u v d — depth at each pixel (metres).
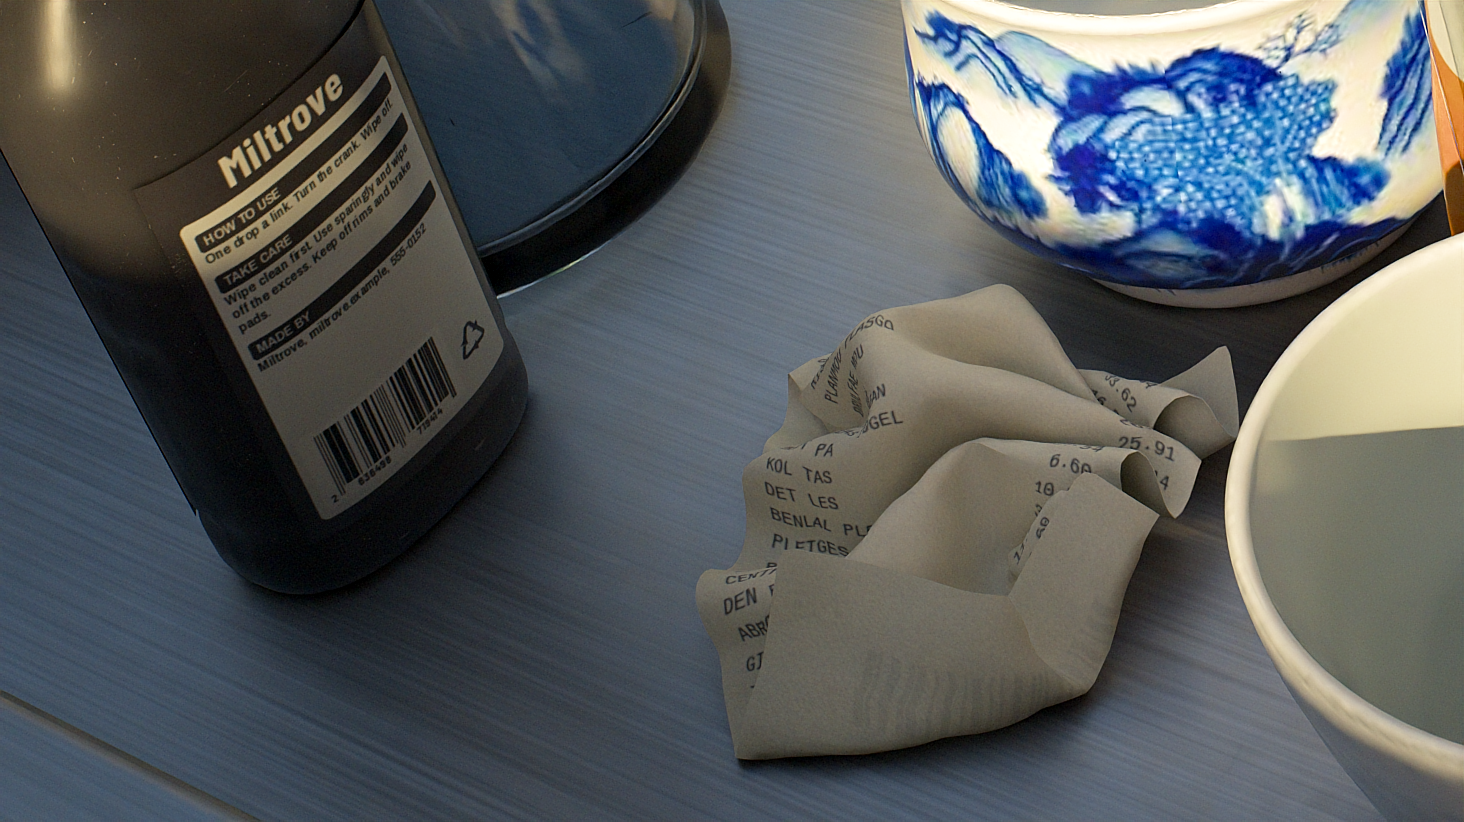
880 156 0.461
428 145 0.395
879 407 0.391
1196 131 0.391
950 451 0.392
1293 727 0.374
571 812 0.376
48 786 0.278
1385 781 0.306
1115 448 0.383
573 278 0.448
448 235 0.400
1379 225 0.409
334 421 0.389
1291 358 0.335
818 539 0.401
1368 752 0.301
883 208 0.452
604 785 0.378
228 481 0.388
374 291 0.388
